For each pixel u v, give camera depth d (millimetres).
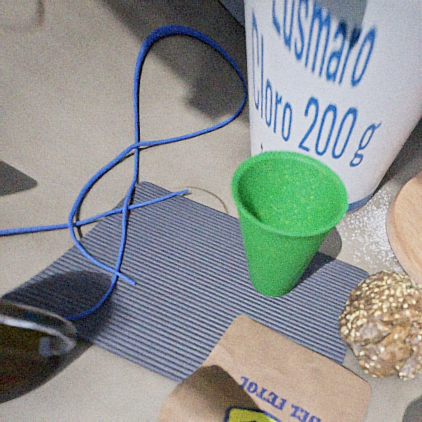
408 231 305
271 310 260
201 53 402
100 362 226
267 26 223
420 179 341
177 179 322
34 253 260
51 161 303
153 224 285
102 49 368
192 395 172
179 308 249
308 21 204
